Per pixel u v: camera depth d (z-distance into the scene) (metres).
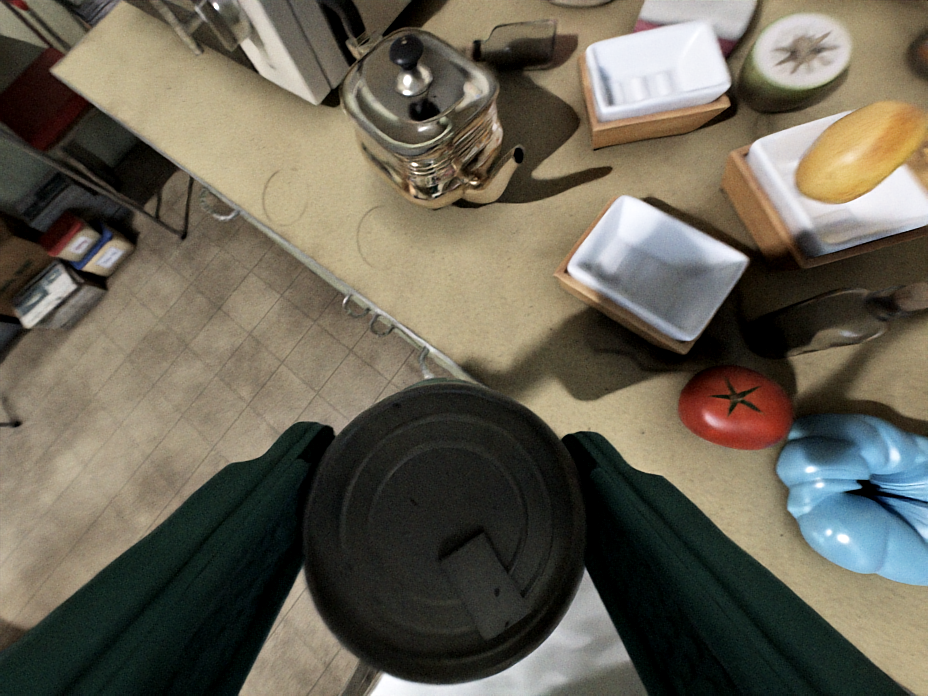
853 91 0.301
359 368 1.268
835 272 0.268
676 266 0.264
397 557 0.079
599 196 0.314
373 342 1.284
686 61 0.299
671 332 0.231
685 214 0.297
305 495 0.075
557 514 0.082
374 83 0.246
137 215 1.629
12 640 1.220
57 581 1.248
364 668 0.608
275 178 0.379
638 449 0.259
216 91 0.428
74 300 1.466
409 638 0.078
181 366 1.388
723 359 0.265
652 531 0.057
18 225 1.453
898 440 0.208
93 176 1.341
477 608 0.077
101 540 1.260
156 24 0.481
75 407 1.419
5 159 1.442
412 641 0.078
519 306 0.300
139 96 0.449
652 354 0.274
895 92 0.295
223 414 1.308
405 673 0.074
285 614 1.102
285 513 0.068
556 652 0.316
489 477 0.082
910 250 0.263
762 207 0.256
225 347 1.378
